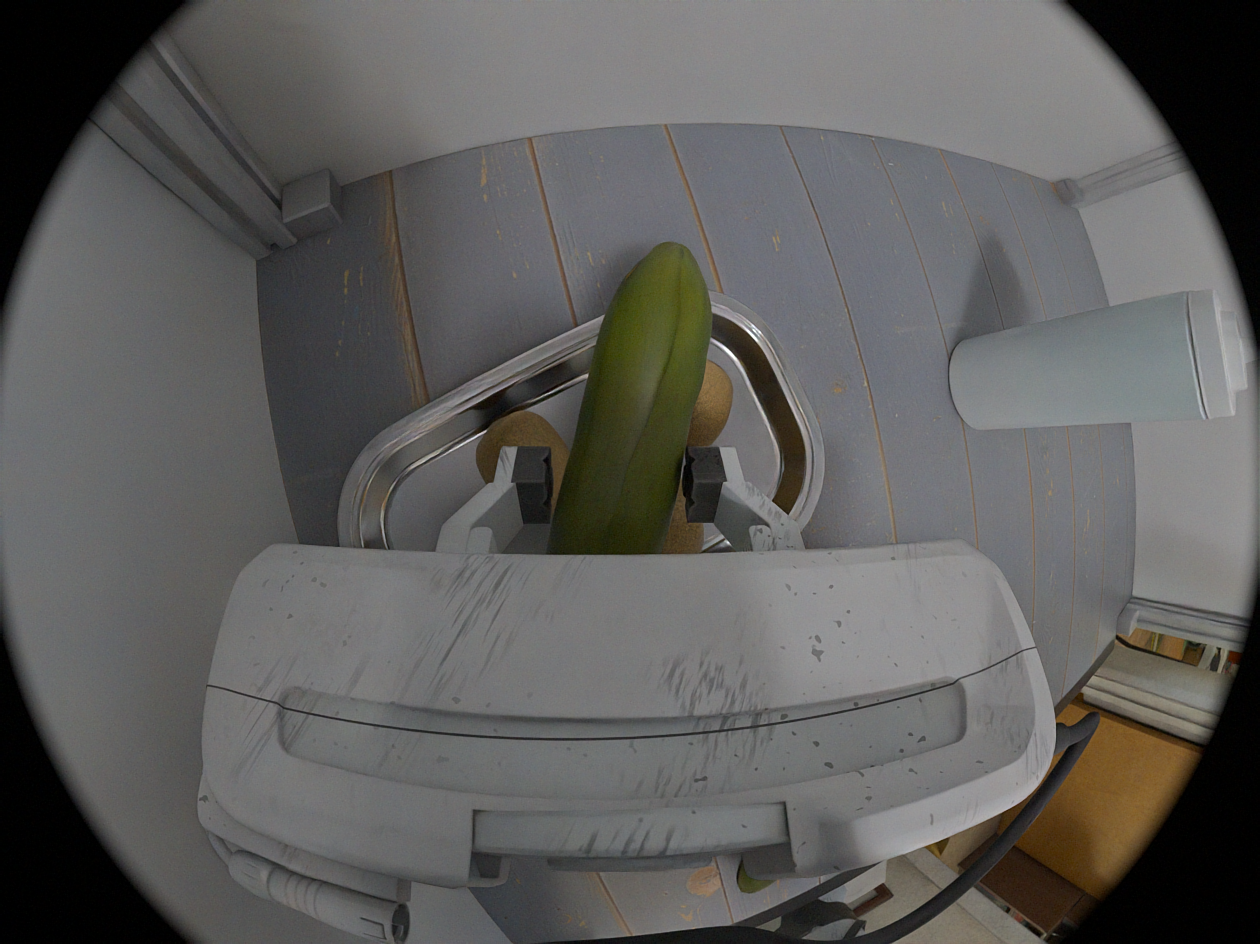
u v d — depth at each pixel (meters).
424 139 0.213
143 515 0.104
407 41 0.135
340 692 0.081
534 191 0.247
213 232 0.162
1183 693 0.635
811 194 0.282
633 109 0.238
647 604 0.100
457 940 0.183
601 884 0.263
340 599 0.096
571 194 0.251
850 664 0.089
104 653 0.069
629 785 0.075
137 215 0.098
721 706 0.084
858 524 0.291
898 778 0.068
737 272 0.271
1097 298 0.374
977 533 0.317
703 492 0.141
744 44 0.184
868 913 0.705
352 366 0.231
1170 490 0.338
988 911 0.520
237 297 0.191
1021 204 0.338
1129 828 0.650
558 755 0.079
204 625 0.124
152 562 0.104
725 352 0.269
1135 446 0.392
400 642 0.090
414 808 0.066
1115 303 0.372
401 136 0.202
